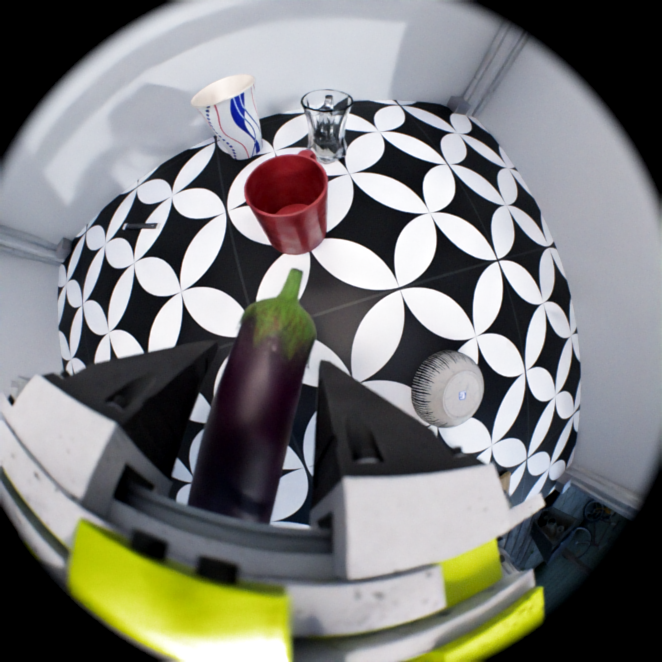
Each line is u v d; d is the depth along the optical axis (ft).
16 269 0.431
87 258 0.917
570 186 0.533
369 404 0.224
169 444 0.181
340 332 0.880
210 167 0.912
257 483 0.235
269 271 0.890
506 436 0.854
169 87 0.431
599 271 0.560
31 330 0.617
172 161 0.920
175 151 0.888
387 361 0.875
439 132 0.902
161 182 0.917
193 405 0.241
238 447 0.230
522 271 0.874
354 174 0.897
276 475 0.259
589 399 0.746
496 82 0.462
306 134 0.909
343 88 0.798
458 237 0.883
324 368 0.298
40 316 0.720
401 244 0.886
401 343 0.876
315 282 0.887
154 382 0.167
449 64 0.499
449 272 0.880
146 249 0.905
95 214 0.914
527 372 0.861
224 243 0.897
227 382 0.250
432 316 0.877
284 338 0.258
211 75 0.482
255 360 0.248
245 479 0.228
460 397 0.732
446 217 0.886
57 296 0.915
